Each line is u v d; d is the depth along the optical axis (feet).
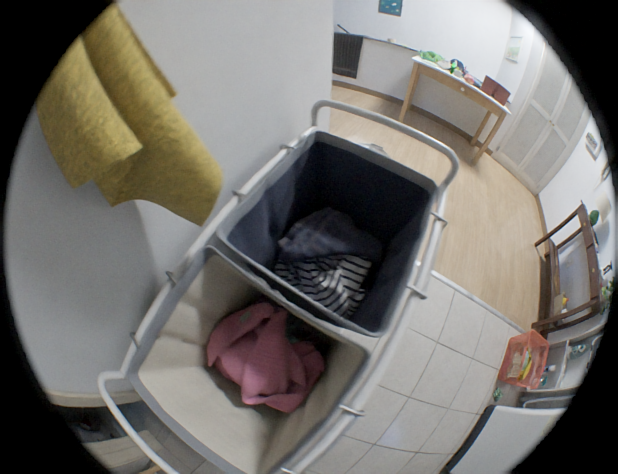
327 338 2.135
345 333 2.770
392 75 5.105
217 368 1.493
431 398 2.094
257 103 1.003
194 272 0.921
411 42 5.015
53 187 0.194
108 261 0.582
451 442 1.433
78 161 0.197
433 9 2.529
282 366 1.086
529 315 2.374
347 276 1.578
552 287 1.924
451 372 2.262
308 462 0.452
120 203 0.566
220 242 1.425
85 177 0.245
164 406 0.599
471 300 2.825
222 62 0.614
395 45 3.928
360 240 1.570
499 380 1.876
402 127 1.005
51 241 0.230
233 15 0.420
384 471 1.387
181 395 0.827
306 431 0.611
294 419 0.911
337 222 1.623
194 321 1.079
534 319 2.275
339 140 1.302
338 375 0.886
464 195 3.962
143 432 1.323
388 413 2.081
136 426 1.436
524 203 3.955
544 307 2.314
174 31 0.292
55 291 0.252
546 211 3.298
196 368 1.279
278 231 1.658
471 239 3.406
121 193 0.548
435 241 0.929
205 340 1.348
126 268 0.706
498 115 2.767
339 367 0.975
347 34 4.308
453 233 3.483
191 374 1.138
